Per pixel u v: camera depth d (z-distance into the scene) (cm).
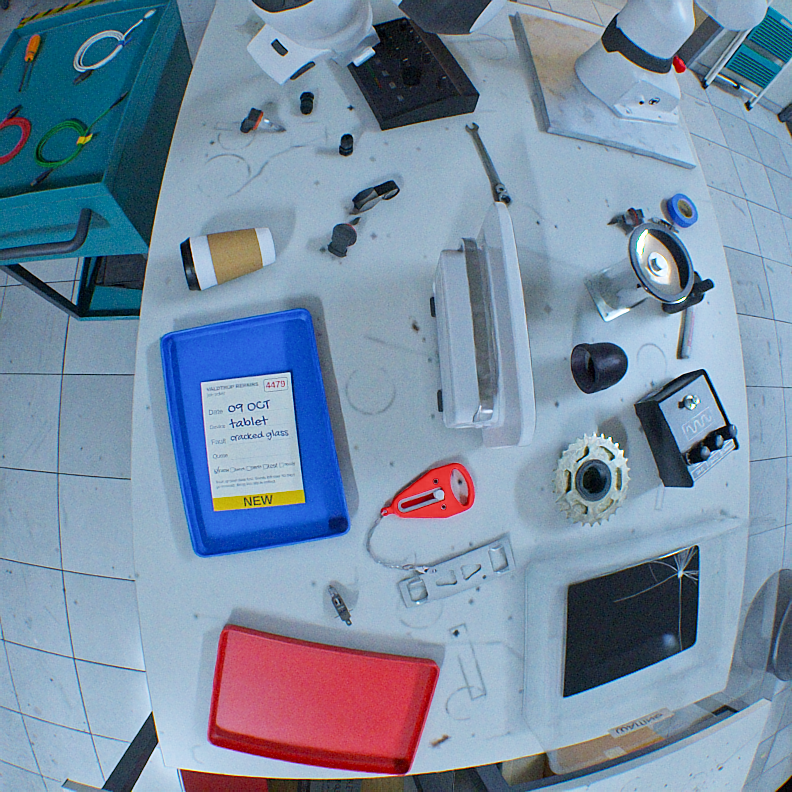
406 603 54.6
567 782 57.0
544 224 64.5
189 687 49.7
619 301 61.3
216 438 54.5
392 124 62.6
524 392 41.3
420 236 61.7
